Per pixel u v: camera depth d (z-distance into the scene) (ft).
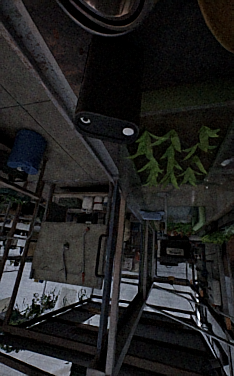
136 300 3.557
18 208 9.380
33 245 20.170
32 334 7.236
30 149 5.275
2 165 6.195
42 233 8.956
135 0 0.475
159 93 0.923
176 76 0.868
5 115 4.901
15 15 0.717
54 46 0.787
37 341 7.480
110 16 0.558
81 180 9.231
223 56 0.770
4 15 0.719
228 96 0.809
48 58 0.837
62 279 8.046
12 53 3.287
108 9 0.556
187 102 0.857
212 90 0.843
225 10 0.617
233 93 0.808
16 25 0.749
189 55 0.775
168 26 0.686
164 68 0.836
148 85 0.927
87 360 6.435
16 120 5.060
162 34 0.711
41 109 4.559
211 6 0.598
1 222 20.828
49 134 5.573
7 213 10.870
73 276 7.964
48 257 8.416
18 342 7.266
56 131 5.396
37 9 0.673
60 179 9.332
